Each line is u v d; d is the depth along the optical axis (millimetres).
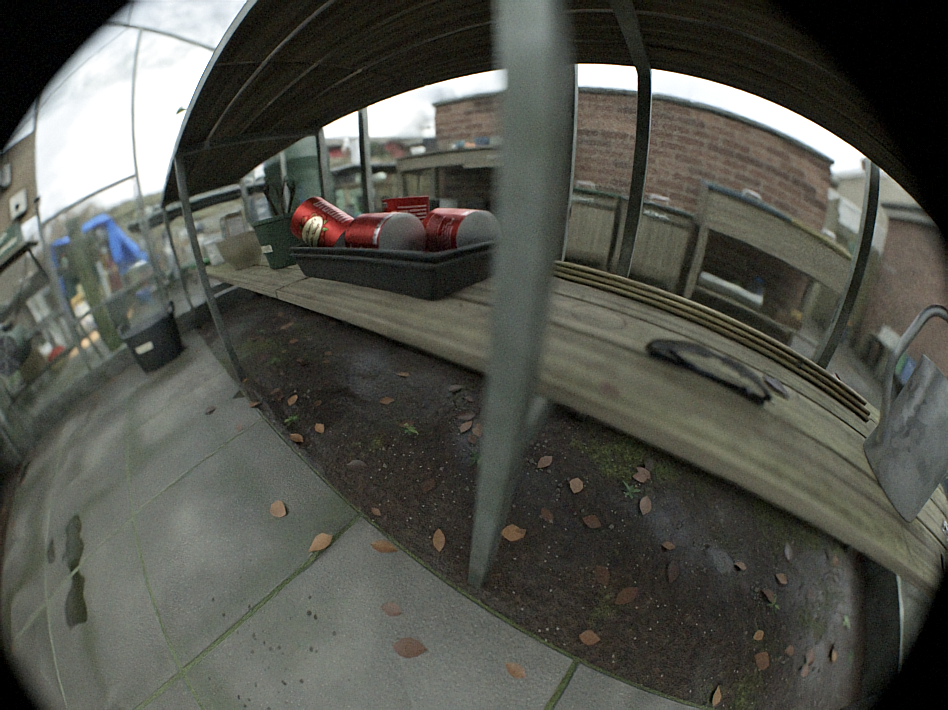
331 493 542
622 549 439
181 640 266
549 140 80
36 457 452
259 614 344
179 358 1037
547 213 100
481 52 280
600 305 356
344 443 648
